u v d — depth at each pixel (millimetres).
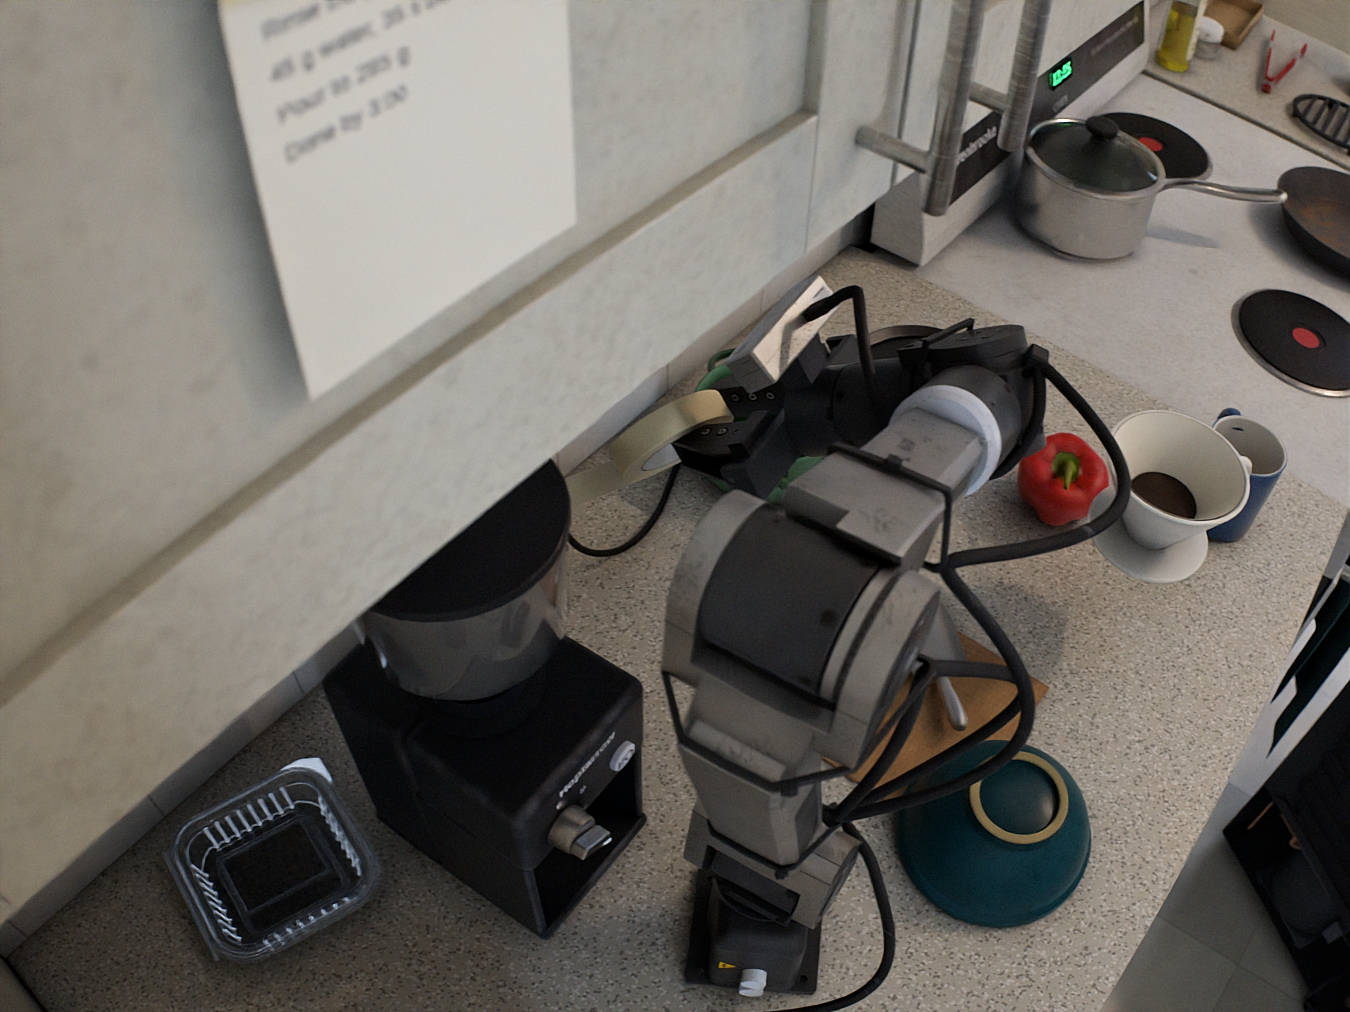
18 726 254
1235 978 1589
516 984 743
